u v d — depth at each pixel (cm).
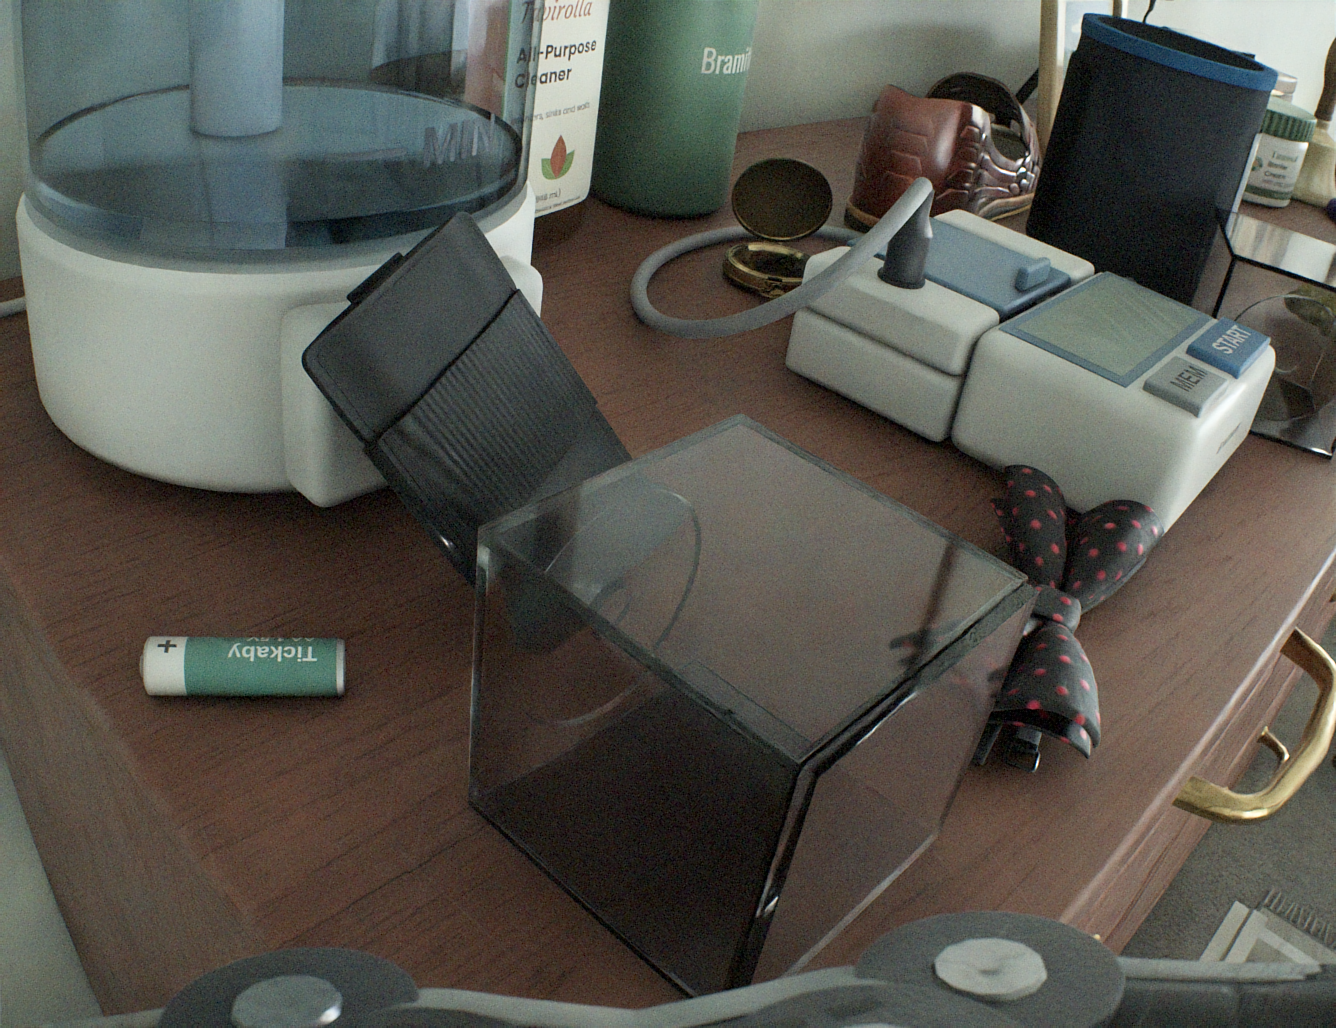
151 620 28.5
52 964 65.9
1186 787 35.6
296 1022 6.0
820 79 82.5
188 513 32.5
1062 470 38.4
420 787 25.4
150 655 25.5
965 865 25.6
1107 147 52.3
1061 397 37.5
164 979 40.1
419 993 6.5
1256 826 145.2
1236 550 39.1
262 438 31.1
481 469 28.7
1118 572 33.5
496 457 29.1
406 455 27.2
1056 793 27.9
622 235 55.9
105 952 51.8
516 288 31.1
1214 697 31.9
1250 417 43.2
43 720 39.3
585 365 43.7
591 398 32.6
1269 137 81.5
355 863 23.3
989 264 44.7
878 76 87.6
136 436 31.0
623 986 21.8
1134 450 36.3
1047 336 39.1
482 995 6.5
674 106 55.0
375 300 27.1
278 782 24.8
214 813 23.7
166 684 25.6
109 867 39.6
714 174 58.1
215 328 29.0
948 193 57.7
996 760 28.7
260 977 6.5
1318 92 195.1
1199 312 44.2
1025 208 69.9
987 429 39.9
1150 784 28.5
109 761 26.1
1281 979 5.8
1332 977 5.7
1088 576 33.2
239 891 22.1
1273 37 159.4
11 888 60.8
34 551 29.9
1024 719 28.2
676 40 53.2
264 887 22.4
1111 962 6.2
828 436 41.7
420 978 21.2
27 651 36.9
